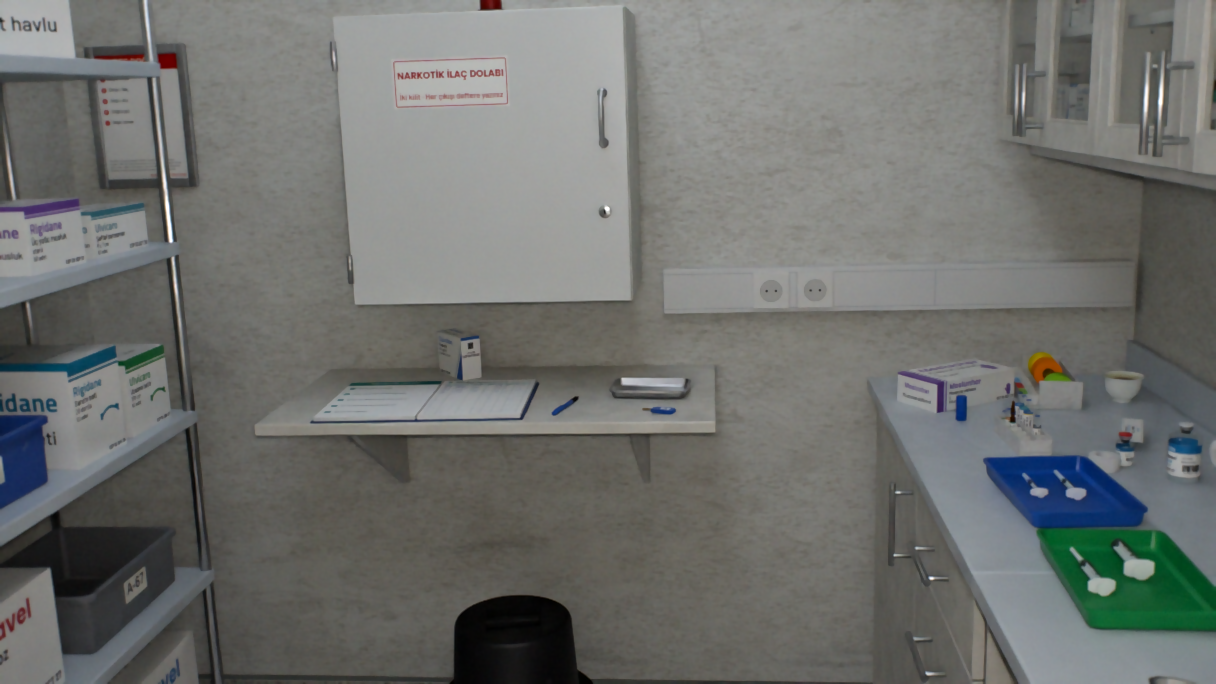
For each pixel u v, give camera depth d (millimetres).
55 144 2775
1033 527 1795
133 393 2373
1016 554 1694
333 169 2796
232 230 2848
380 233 2484
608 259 2454
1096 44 1911
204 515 2622
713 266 2760
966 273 2674
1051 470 2036
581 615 2977
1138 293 2681
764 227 2737
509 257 2471
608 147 2406
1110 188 2652
